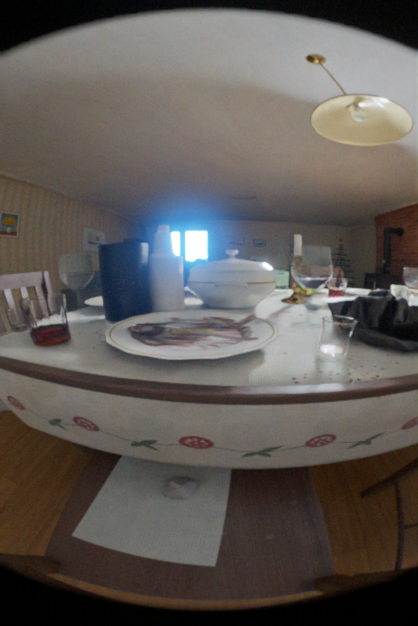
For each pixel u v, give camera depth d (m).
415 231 2.335
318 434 0.168
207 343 0.296
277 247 5.363
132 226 4.821
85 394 0.192
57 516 0.226
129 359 0.242
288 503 0.188
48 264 2.433
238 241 5.405
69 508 0.141
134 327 0.333
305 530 0.115
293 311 0.504
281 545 0.088
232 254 0.560
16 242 1.817
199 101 0.738
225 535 0.124
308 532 0.109
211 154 1.678
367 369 0.198
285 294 0.848
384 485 0.284
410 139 0.706
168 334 0.335
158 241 0.456
